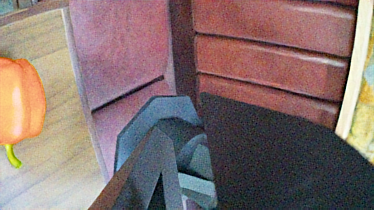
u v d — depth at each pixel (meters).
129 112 0.807
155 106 0.441
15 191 0.294
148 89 0.842
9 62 0.209
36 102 0.230
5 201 0.284
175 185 0.088
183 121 0.476
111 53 0.689
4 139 0.210
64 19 0.287
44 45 0.278
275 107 0.787
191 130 0.439
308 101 0.723
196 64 0.878
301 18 0.620
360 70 0.574
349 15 0.547
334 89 0.658
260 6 0.667
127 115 0.803
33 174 0.311
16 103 0.207
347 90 0.607
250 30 0.715
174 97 0.471
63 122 0.329
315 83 0.683
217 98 0.075
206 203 0.406
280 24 0.659
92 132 0.370
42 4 0.260
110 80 0.717
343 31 0.572
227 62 0.808
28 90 0.219
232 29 0.744
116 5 0.650
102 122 0.739
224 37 0.793
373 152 0.767
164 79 0.966
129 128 0.411
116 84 0.738
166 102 0.459
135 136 0.426
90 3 0.590
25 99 0.215
